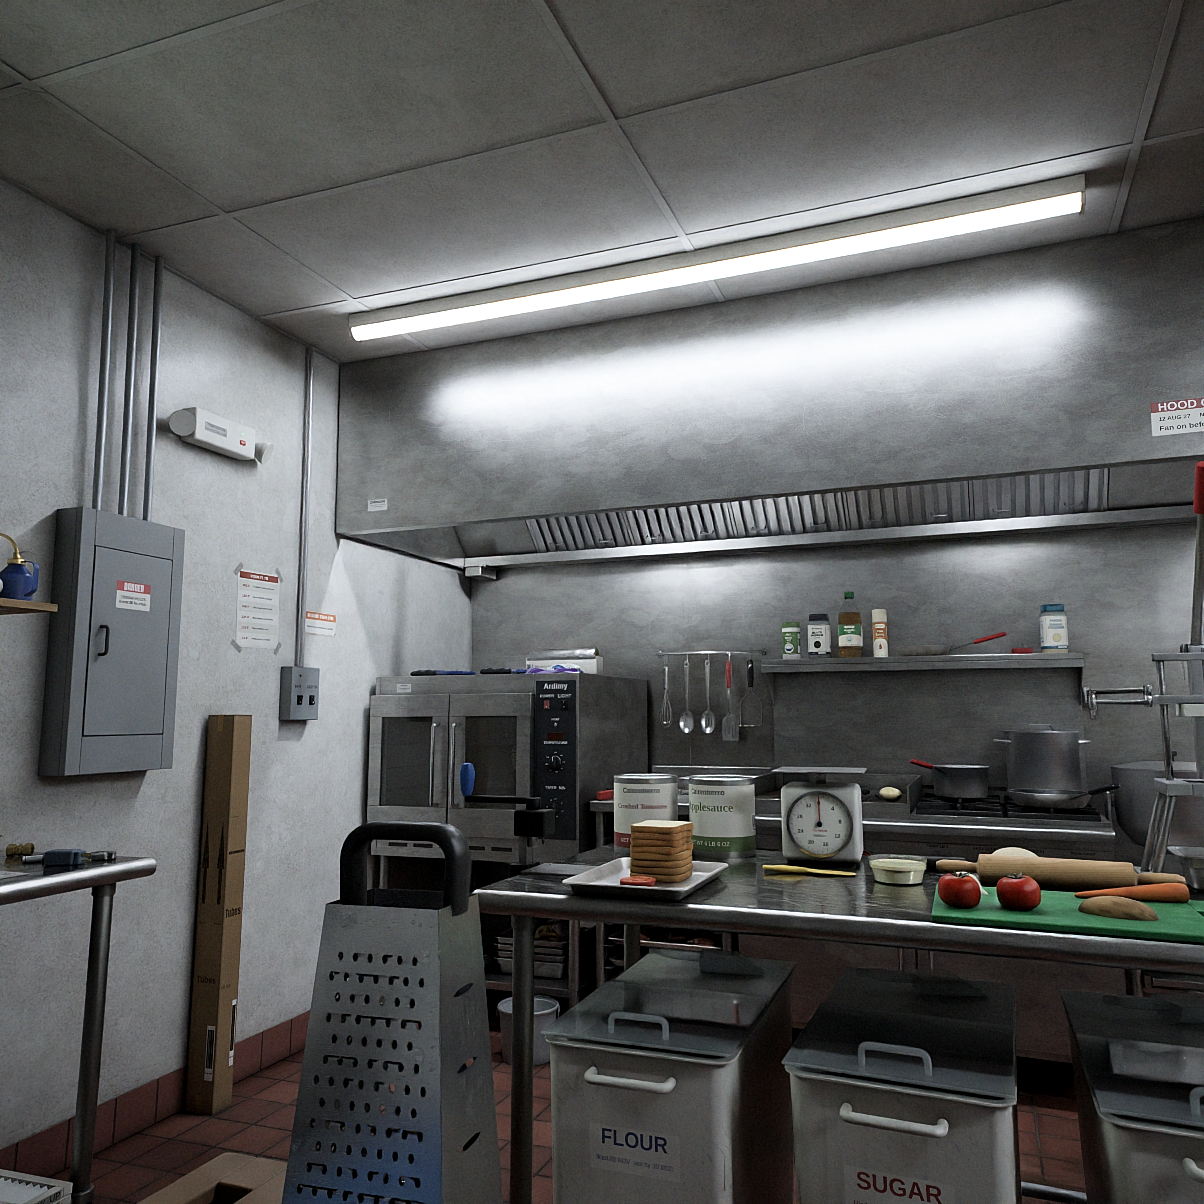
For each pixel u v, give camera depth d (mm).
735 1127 1630
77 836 2781
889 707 4069
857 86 2285
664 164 2590
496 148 2517
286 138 2480
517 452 3660
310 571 3786
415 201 2771
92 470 2884
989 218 2748
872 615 4022
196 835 3187
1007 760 3633
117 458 2969
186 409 3204
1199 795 1833
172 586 3012
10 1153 2569
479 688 3913
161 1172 2680
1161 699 1920
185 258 3119
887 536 4114
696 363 3433
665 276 3093
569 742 3737
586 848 3746
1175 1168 1356
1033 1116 3024
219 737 3208
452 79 2252
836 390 3236
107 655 2778
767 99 2327
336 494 3965
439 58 2183
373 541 4139
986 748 3914
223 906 3122
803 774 4035
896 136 2479
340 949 555
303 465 3780
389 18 2063
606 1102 1657
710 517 4344
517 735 3776
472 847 3841
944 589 4122
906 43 2146
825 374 3256
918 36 2126
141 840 2984
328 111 2371
